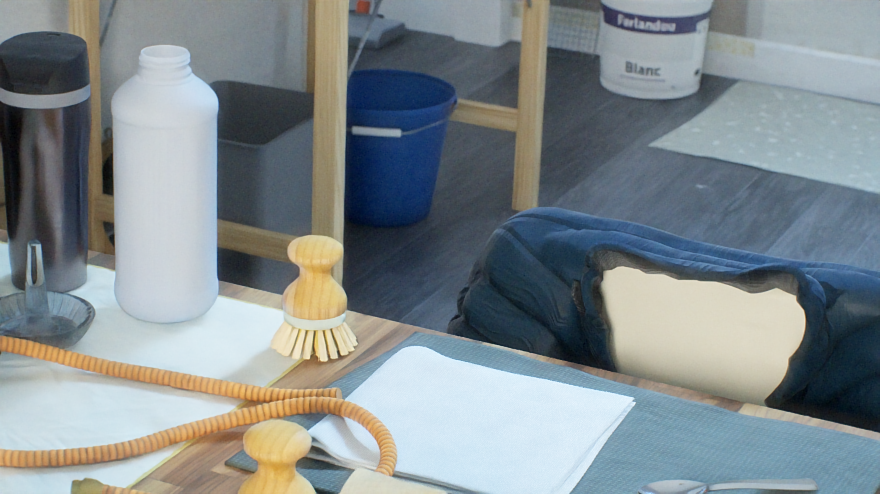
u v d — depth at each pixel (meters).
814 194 4.341
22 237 1.760
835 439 1.576
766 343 1.752
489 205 4.203
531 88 4.081
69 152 1.736
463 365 1.657
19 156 1.731
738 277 1.689
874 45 4.924
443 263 3.908
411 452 1.523
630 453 1.546
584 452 1.531
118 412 1.577
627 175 4.403
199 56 3.987
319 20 3.279
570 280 1.778
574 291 1.772
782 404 1.730
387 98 4.189
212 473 1.495
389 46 5.225
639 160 4.495
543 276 1.793
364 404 1.578
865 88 4.953
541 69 4.070
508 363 1.682
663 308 1.786
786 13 4.995
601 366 1.777
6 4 3.400
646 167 4.455
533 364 1.681
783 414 1.620
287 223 3.631
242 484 1.384
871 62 4.930
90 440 1.532
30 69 1.707
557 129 4.668
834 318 1.694
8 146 1.734
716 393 1.780
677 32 4.836
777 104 4.905
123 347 1.686
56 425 1.552
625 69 4.892
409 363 1.649
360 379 1.643
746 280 1.688
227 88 3.809
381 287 3.790
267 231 3.475
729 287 1.759
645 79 4.881
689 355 1.784
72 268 1.779
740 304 1.756
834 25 4.952
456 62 5.118
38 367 1.644
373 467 1.500
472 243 4.008
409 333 1.737
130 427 1.555
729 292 1.758
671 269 1.712
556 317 1.783
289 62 4.316
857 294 1.689
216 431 1.547
